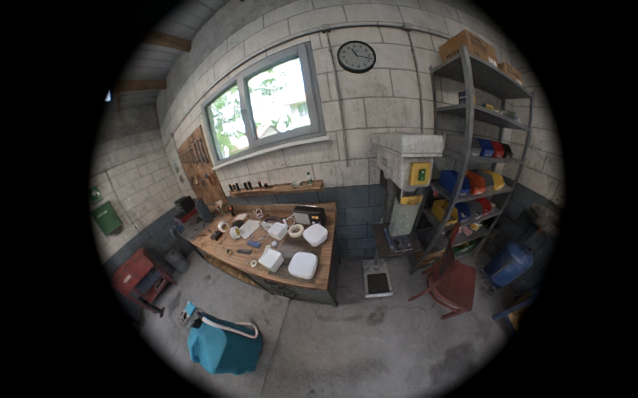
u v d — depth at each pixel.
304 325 0.711
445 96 0.480
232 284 1.072
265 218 1.077
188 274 0.999
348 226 1.161
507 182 0.475
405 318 0.599
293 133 0.788
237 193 1.066
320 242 0.718
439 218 0.735
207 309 0.630
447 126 0.584
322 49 0.484
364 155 0.822
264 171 0.992
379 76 0.539
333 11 0.290
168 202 1.172
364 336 0.556
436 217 0.778
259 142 0.844
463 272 0.491
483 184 0.456
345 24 0.353
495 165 0.532
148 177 0.748
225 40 0.364
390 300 0.819
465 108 0.309
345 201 1.024
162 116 0.717
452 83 0.406
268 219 1.012
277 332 0.618
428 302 0.640
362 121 0.713
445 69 0.318
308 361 0.378
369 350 0.425
